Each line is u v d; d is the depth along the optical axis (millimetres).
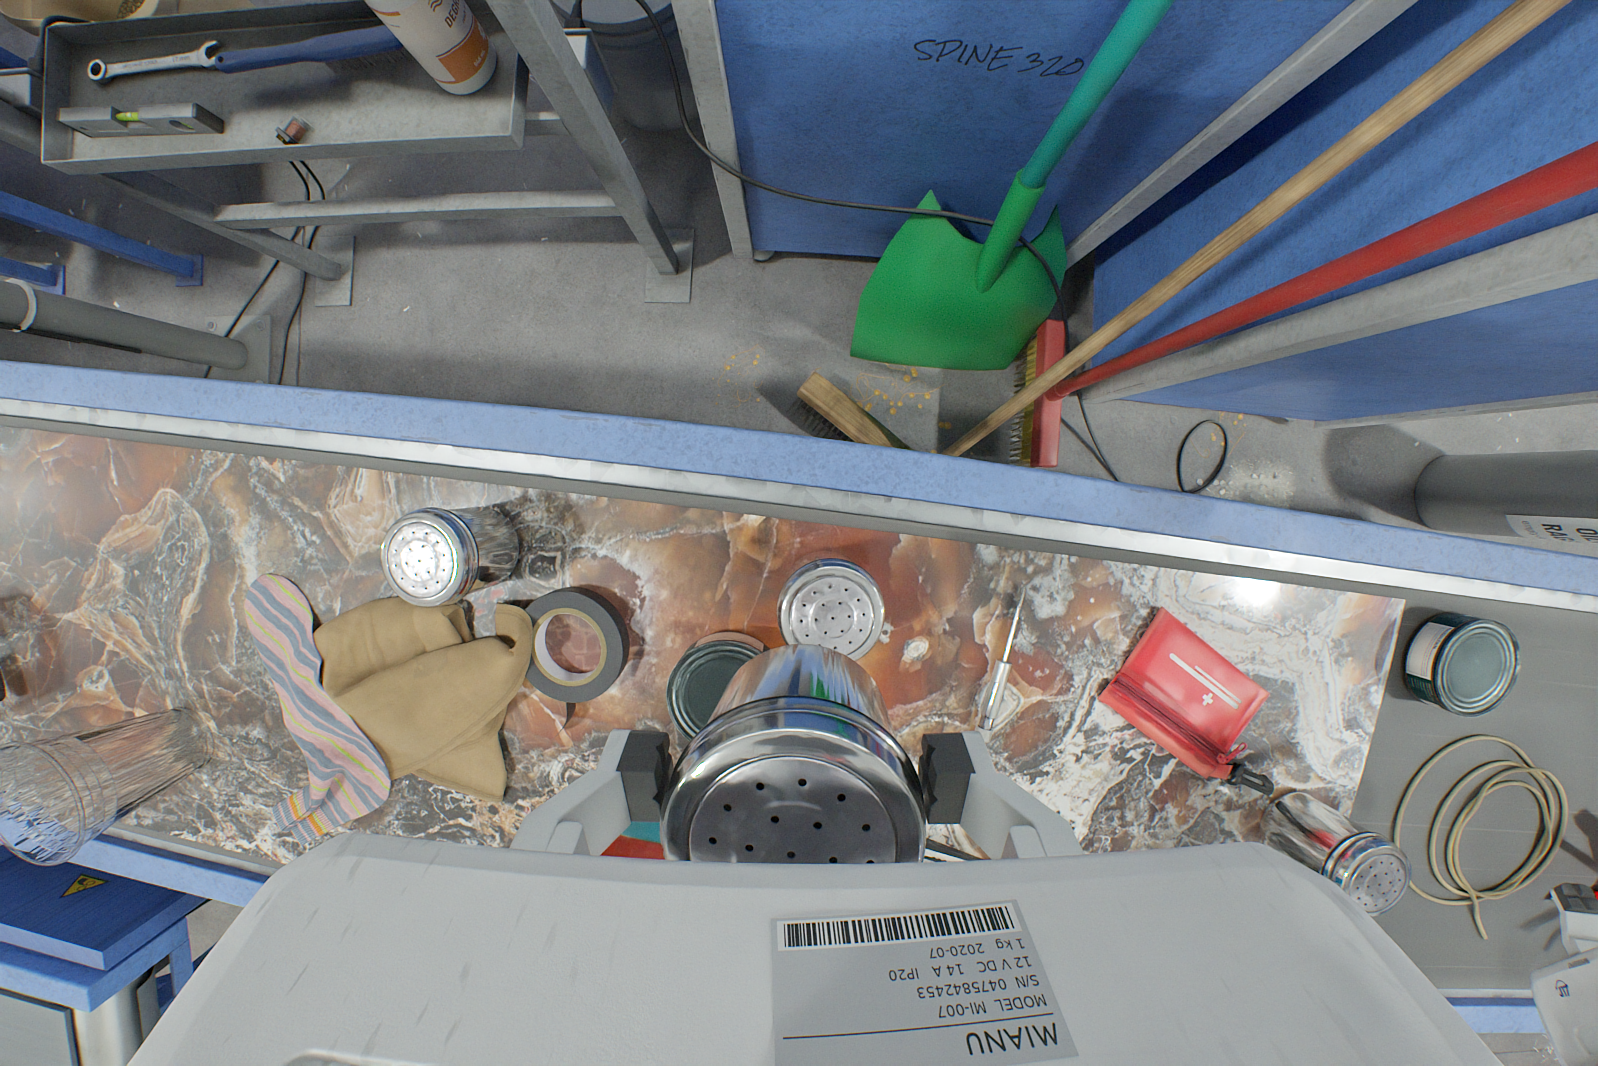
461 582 349
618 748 140
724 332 1254
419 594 348
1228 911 85
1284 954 78
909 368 1254
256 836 465
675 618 436
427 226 1240
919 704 439
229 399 424
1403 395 838
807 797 125
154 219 1246
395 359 1271
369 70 644
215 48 642
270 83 647
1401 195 494
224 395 424
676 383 1267
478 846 103
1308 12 437
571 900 92
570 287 1250
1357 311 536
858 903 92
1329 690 433
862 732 130
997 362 1202
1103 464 1264
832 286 1240
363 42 606
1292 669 431
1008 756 442
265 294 1261
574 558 433
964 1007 75
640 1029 74
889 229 1008
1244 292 715
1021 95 605
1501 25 317
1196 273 566
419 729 415
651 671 440
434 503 432
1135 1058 68
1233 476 1260
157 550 441
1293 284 437
